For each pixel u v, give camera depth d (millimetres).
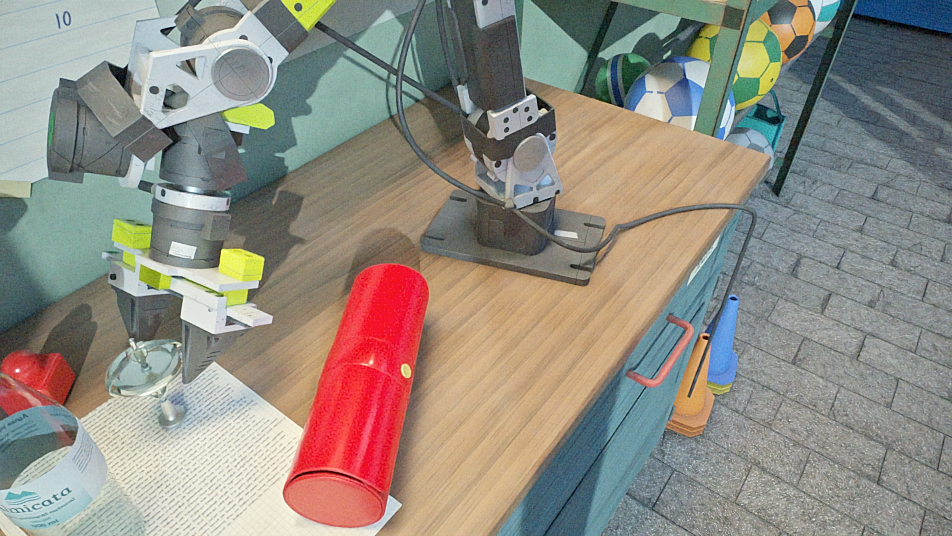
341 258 760
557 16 1346
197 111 469
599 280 735
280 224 809
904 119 2724
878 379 1646
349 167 913
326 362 553
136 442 565
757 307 1844
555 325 680
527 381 622
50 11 587
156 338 660
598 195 866
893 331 1776
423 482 539
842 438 1510
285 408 595
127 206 729
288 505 490
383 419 501
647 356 843
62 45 606
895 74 3072
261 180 874
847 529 1340
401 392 534
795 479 1426
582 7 1419
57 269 693
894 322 1803
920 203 2250
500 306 701
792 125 2675
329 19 856
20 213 639
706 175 907
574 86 1550
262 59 468
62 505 414
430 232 783
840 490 1408
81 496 423
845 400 1594
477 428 581
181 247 515
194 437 570
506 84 601
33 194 642
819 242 2075
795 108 2792
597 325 681
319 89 892
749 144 1905
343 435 477
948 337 1761
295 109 872
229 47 454
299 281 729
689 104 1157
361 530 507
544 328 676
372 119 1007
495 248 760
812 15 1565
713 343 1549
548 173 701
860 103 2835
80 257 709
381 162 924
